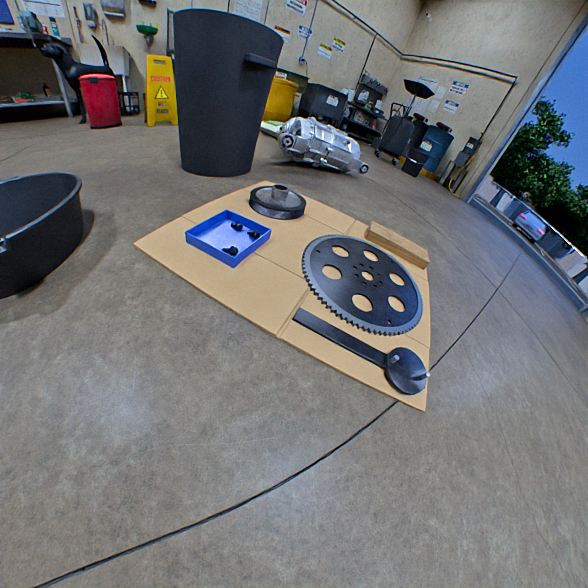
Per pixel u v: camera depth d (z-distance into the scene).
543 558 0.155
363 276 0.516
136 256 0.378
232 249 0.426
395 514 0.211
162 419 0.224
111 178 0.562
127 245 0.389
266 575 0.136
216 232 0.480
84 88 0.790
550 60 1.252
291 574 0.142
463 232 1.340
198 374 0.280
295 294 0.425
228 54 0.377
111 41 1.243
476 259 1.023
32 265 0.229
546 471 0.281
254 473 0.218
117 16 1.072
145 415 0.218
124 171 0.617
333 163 1.095
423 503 0.225
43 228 0.224
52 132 0.888
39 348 0.198
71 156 0.636
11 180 0.247
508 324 0.666
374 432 0.293
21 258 0.203
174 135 1.107
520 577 0.139
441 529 0.197
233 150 0.665
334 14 2.036
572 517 0.204
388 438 0.291
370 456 0.266
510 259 1.553
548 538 0.178
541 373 0.535
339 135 0.973
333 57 2.744
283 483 0.221
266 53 0.424
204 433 0.232
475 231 1.606
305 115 3.667
